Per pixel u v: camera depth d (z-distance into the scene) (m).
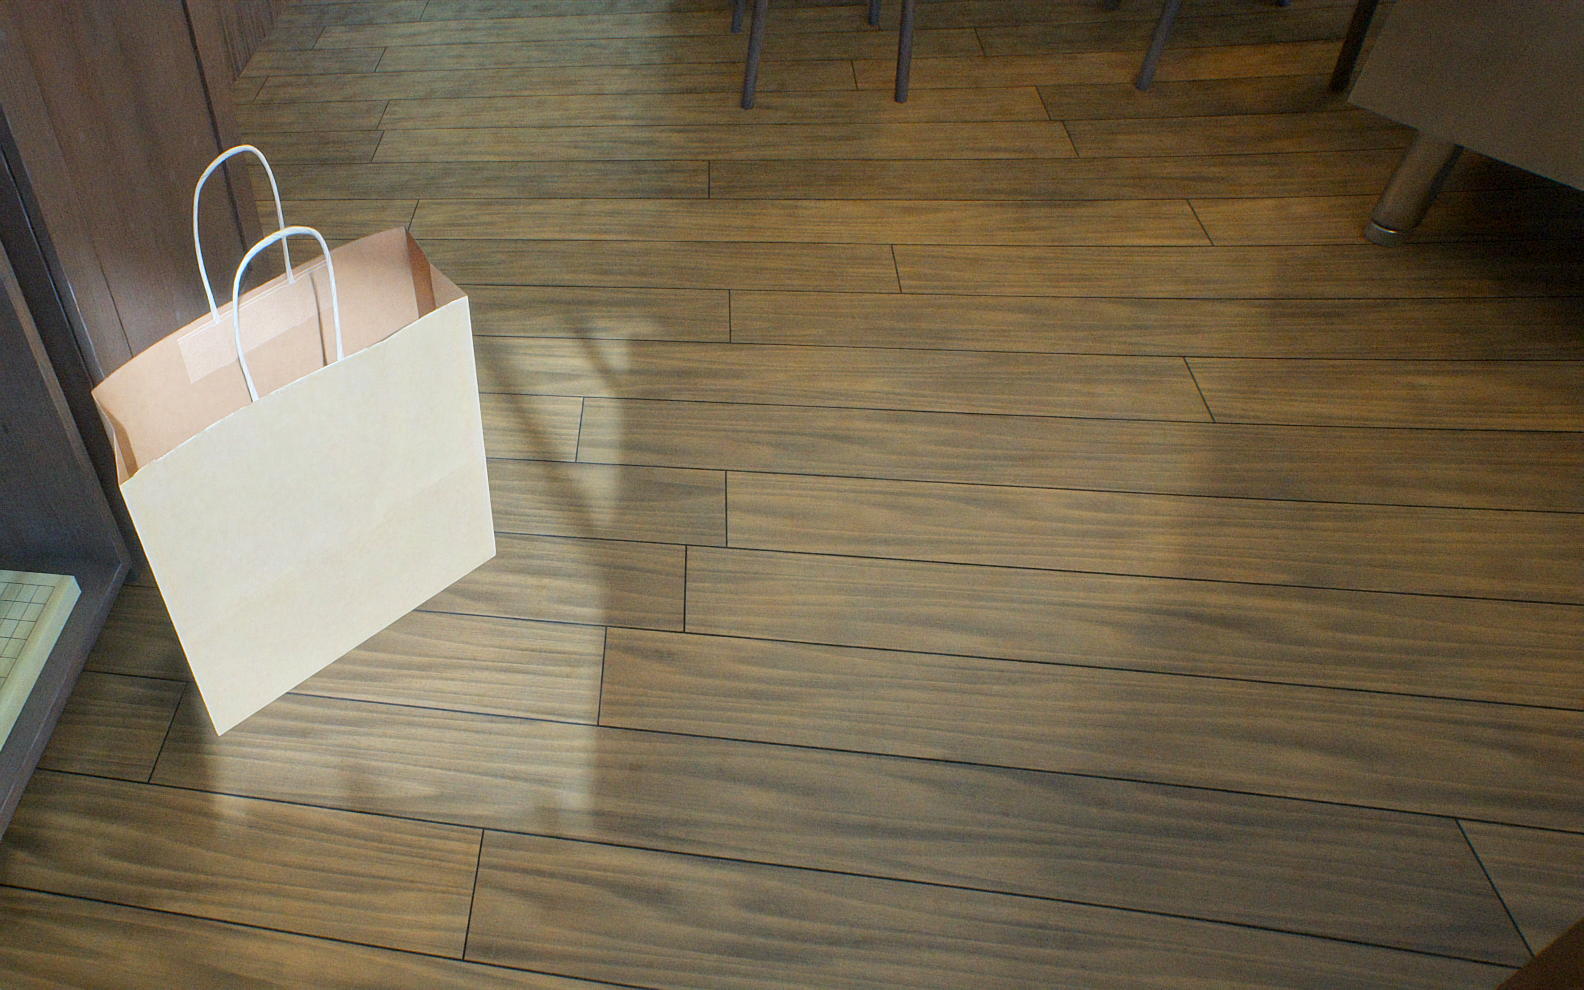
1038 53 1.893
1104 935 0.862
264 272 1.465
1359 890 0.865
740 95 1.916
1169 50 1.841
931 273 1.491
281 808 1.035
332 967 0.922
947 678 1.043
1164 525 1.139
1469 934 0.836
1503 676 0.978
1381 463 1.162
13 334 0.959
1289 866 0.883
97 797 1.068
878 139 1.756
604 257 1.611
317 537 1.046
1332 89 1.685
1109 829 0.921
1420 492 1.130
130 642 1.203
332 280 0.916
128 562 1.159
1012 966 0.854
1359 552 1.087
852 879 0.919
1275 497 1.147
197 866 1.003
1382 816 0.903
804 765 0.999
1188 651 1.031
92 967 0.947
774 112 1.858
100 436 1.114
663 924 0.913
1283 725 0.968
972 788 0.962
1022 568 1.123
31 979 0.946
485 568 1.214
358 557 1.093
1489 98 1.234
